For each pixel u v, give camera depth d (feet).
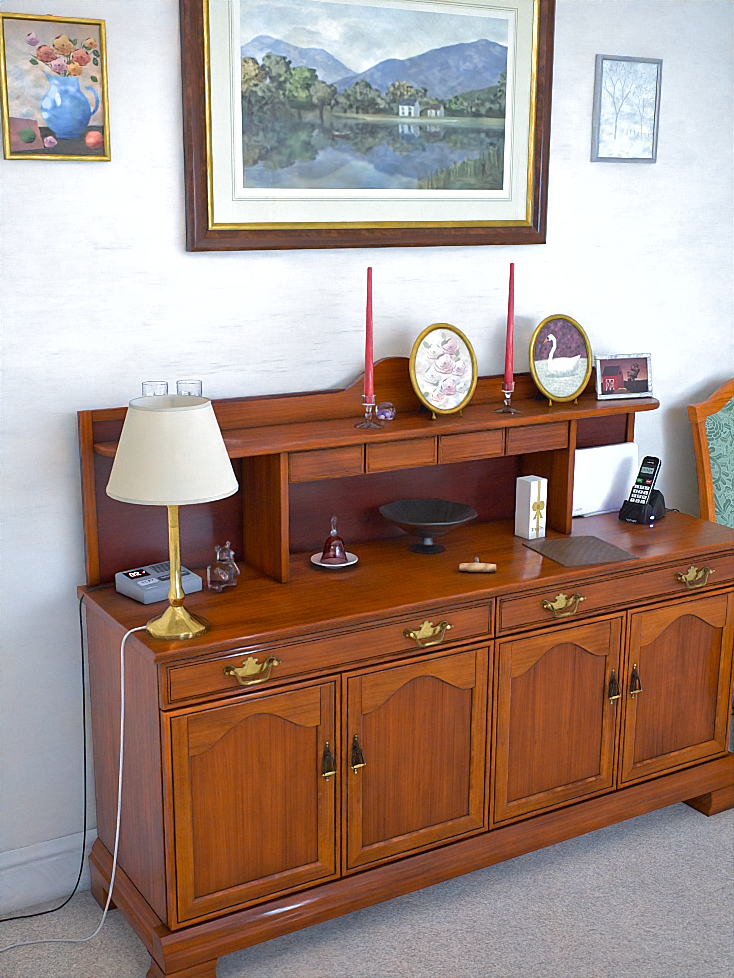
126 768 8.575
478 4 9.713
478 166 10.030
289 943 8.870
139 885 8.637
